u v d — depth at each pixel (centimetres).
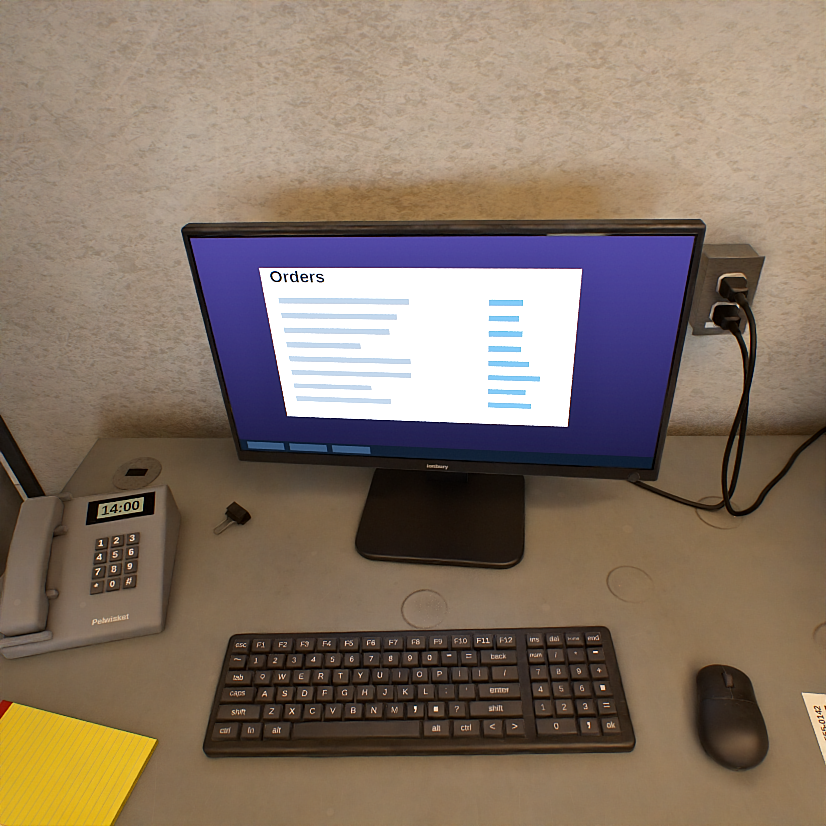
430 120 79.4
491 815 60.6
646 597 78.7
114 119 81.8
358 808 61.8
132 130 82.5
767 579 79.6
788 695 67.8
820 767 62.0
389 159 82.6
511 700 67.9
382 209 86.6
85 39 76.4
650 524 87.8
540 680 69.1
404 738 65.5
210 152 83.6
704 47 72.5
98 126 82.5
